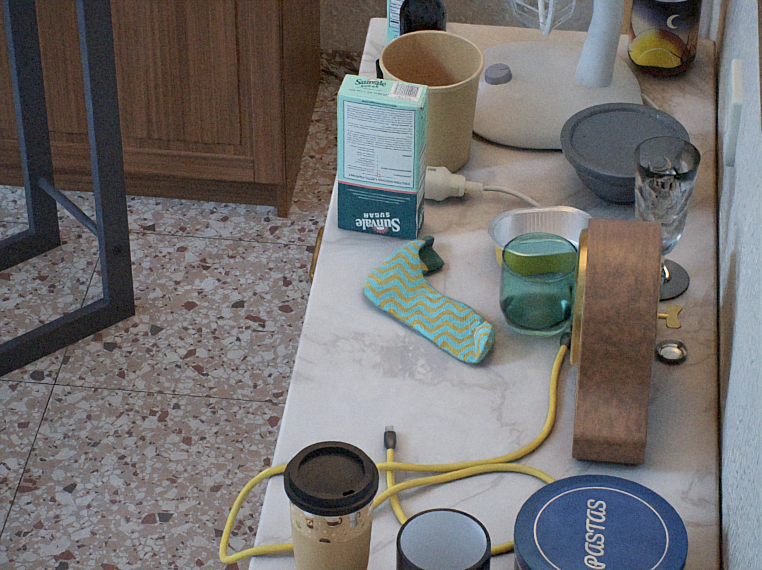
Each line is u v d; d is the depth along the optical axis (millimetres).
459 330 2253
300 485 1855
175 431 3360
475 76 2409
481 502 2072
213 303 3602
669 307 2156
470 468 2097
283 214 3778
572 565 1920
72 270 3666
